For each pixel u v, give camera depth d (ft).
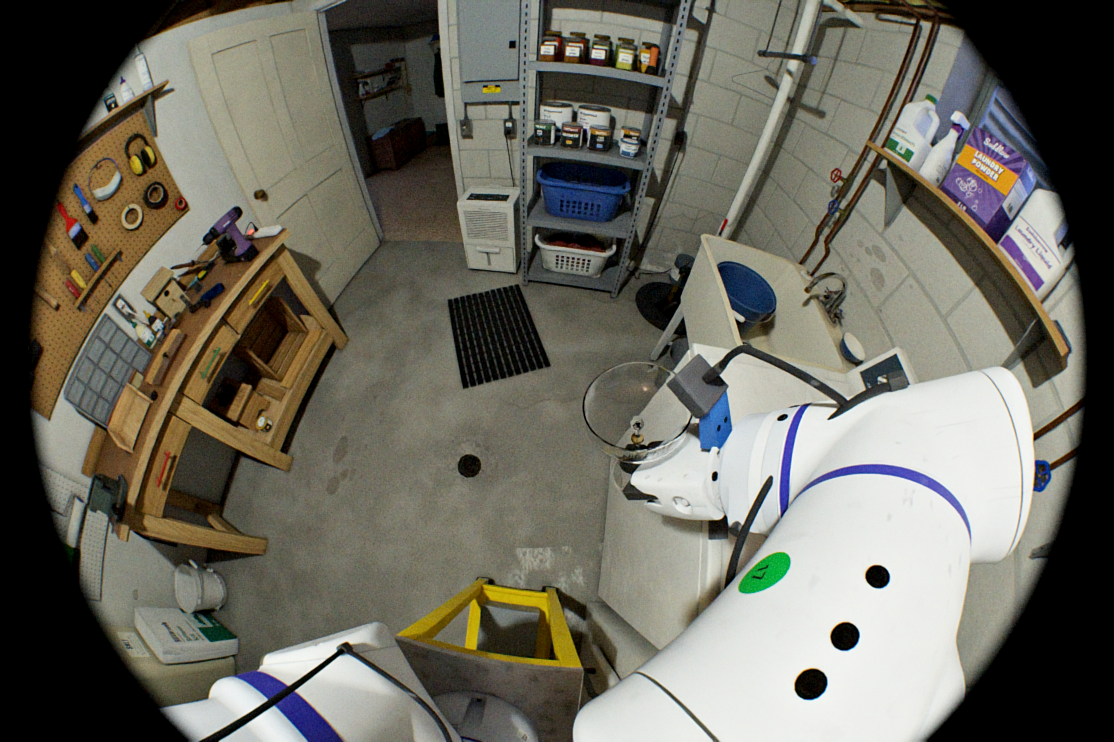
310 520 3.475
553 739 0.734
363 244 6.617
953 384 0.196
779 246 4.112
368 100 8.373
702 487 0.652
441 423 4.698
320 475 3.924
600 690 1.489
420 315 5.945
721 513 0.660
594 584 3.490
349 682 0.389
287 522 3.353
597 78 3.665
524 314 6.104
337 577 3.073
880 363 1.732
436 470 4.261
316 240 4.995
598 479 4.375
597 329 6.005
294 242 4.390
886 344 2.004
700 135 4.198
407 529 3.701
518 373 5.279
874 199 1.963
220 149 2.163
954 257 1.041
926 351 1.464
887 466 0.211
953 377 0.207
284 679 0.265
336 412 4.589
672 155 4.684
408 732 0.355
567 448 4.628
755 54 2.575
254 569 2.705
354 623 2.720
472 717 0.700
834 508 0.226
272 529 3.209
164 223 1.632
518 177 5.576
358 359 5.244
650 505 0.858
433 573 3.394
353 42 5.728
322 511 3.603
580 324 6.048
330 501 3.722
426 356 5.394
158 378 1.506
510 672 0.972
